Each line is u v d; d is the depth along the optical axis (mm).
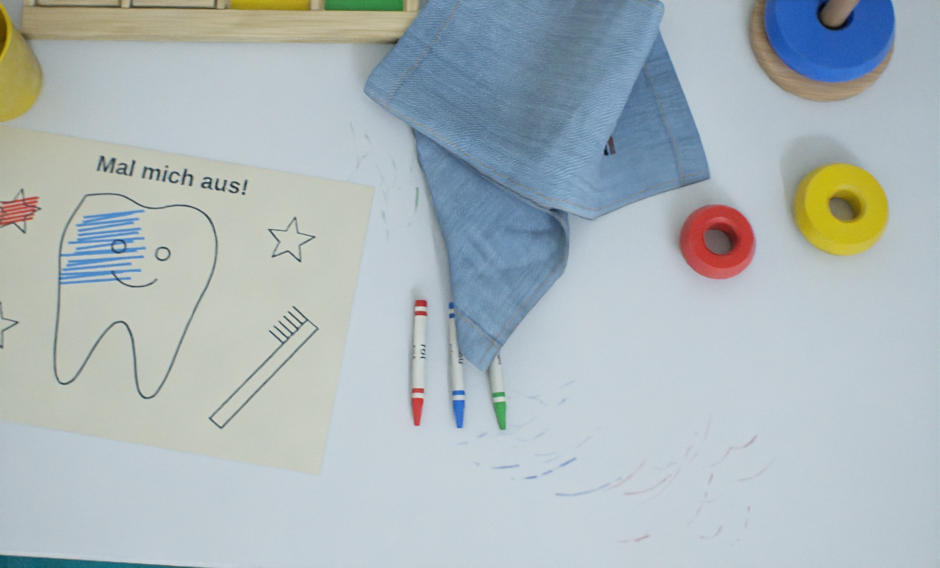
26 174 802
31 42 828
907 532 749
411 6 826
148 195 799
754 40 822
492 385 763
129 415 761
